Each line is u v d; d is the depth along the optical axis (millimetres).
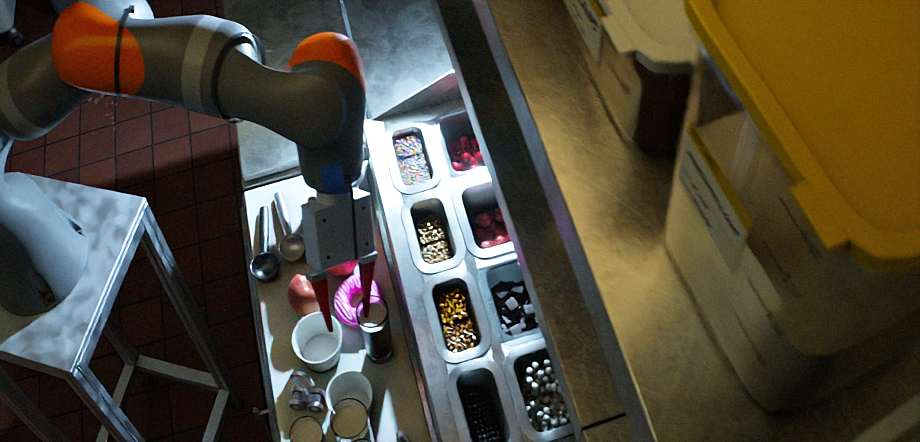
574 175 608
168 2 3562
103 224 1765
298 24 2098
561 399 1506
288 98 1162
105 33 1175
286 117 1171
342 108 1180
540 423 1489
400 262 1623
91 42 1170
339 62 1201
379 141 1780
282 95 1163
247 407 2572
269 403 1640
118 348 2421
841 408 509
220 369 2355
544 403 1511
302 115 1167
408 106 1813
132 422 2543
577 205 595
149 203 2989
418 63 2016
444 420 1454
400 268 1616
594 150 620
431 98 1816
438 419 1455
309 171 1246
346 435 1419
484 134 1076
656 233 581
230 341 2693
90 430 2527
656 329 543
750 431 504
